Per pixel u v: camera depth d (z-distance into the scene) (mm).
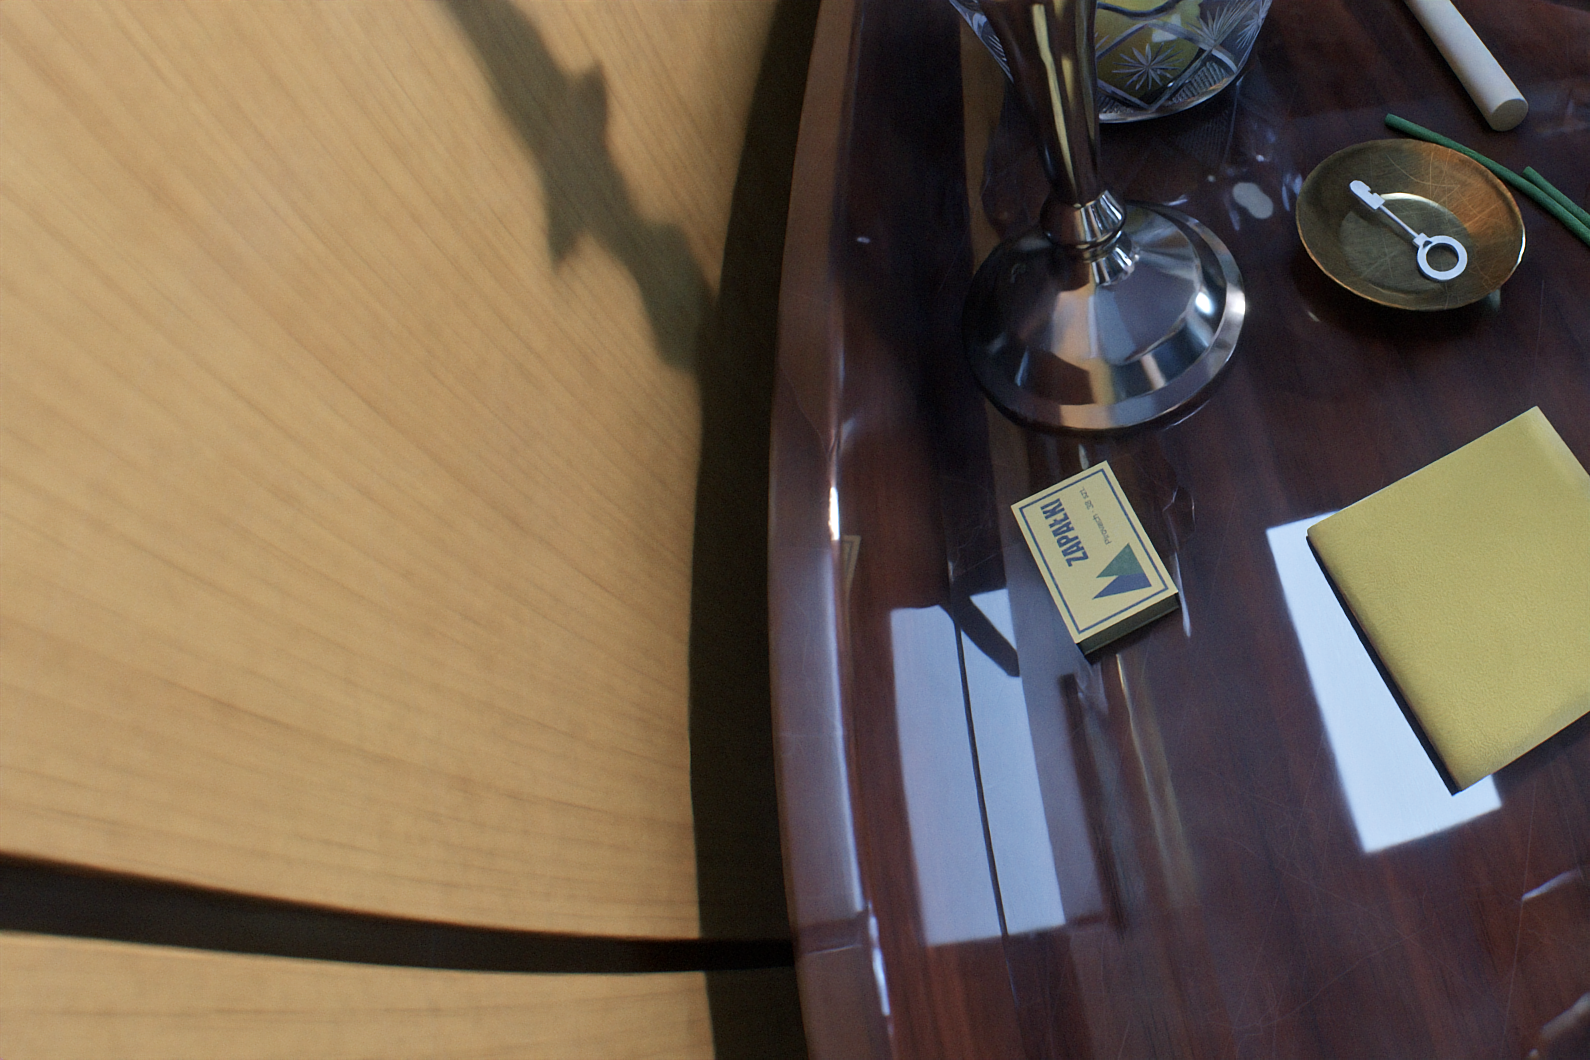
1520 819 233
